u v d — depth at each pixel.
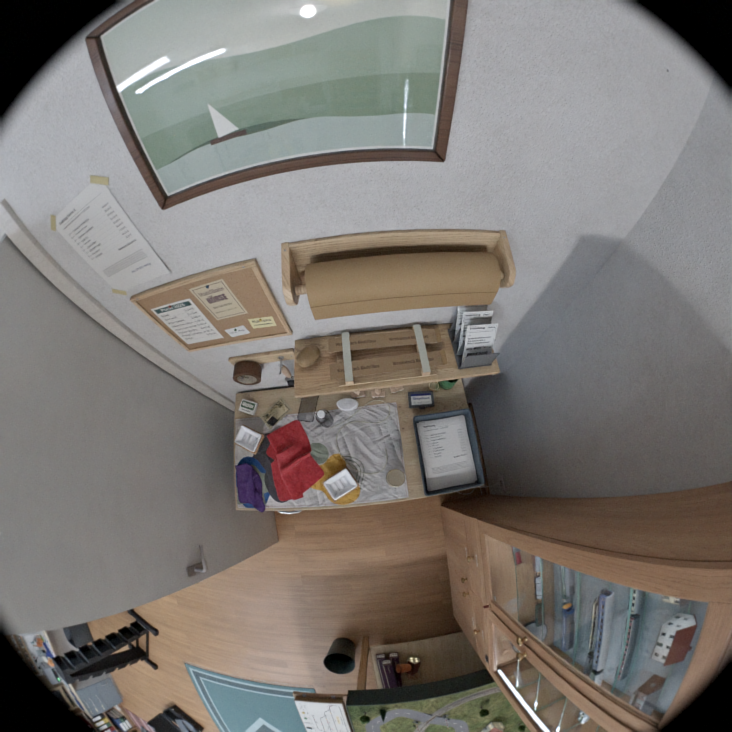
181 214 0.366
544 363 1.053
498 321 0.909
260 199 0.393
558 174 0.363
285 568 1.576
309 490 1.036
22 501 0.168
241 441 1.088
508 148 0.329
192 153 0.263
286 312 0.725
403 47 0.171
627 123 0.198
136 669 0.789
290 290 0.503
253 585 1.501
